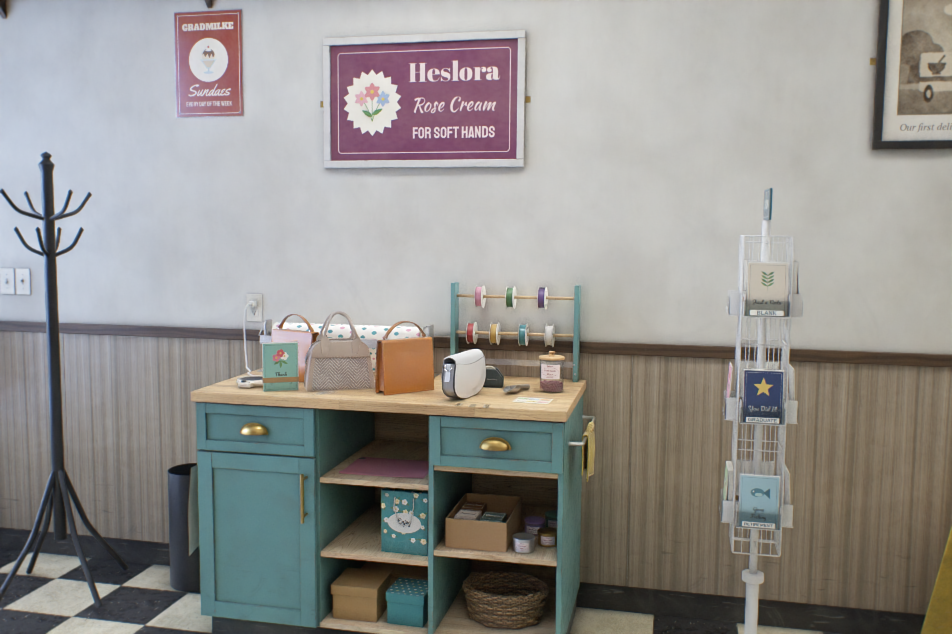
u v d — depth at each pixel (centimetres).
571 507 311.7
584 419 342.8
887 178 311.6
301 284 363.8
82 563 348.2
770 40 315.8
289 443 305.6
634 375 337.0
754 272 281.4
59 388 352.7
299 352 329.2
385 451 341.6
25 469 401.2
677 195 327.8
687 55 322.5
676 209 328.3
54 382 351.1
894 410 317.8
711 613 338.9
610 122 330.7
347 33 349.7
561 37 331.7
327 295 361.8
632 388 337.6
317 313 363.4
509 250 343.5
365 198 354.4
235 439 310.0
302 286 363.8
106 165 378.4
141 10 368.2
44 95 381.9
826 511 326.2
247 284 369.1
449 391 294.3
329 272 360.6
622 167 331.2
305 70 355.0
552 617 315.8
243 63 360.5
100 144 378.1
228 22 360.0
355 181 354.6
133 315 382.2
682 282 330.3
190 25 363.7
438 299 351.6
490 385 321.7
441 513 308.0
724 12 318.3
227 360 374.0
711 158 323.9
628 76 327.7
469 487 349.6
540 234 340.3
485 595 304.9
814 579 329.3
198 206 370.7
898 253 313.0
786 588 331.9
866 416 320.1
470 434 291.0
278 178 361.7
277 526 309.5
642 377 336.4
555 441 284.1
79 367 390.1
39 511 351.3
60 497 355.8
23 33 381.3
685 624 335.6
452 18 340.1
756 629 300.4
